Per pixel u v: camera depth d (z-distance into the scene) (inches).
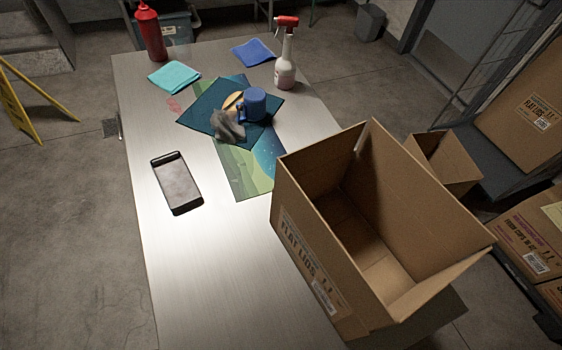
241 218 33.16
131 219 68.68
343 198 35.54
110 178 74.53
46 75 93.65
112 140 81.58
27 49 85.94
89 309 57.17
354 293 19.91
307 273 27.75
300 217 23.25
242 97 43.26
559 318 58.86
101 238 65.44
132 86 44.09
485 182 76.85
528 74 74.61
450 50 103.72
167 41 105.14
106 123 84.82
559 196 60.76
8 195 69.37
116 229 66.95
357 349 26.60
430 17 107.37
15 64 87.81
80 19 105.80
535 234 58.71
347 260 18.77
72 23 105.66
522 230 60.91
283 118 43.01
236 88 45.63
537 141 75.48
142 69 46.58
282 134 41.16
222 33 117.58
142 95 43.17
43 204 68.85
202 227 32.11
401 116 98.32
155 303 27.31
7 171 73.02
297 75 49.25
